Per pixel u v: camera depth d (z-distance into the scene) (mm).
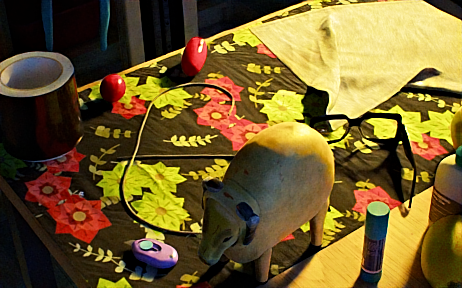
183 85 1190
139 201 994
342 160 1044
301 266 900
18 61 1071
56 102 1023
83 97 1178
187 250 924
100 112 1147
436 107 1130
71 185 1022
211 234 824
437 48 1252
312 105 1143
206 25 2837
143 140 1091
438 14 1336
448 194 886
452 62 1219
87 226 961
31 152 1053
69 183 1025
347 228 944
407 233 935
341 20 1329
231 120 1121
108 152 1073
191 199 993
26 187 1021
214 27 2843
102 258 918
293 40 1284
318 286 875
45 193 1011
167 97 1171
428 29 1300
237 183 824
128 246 932
